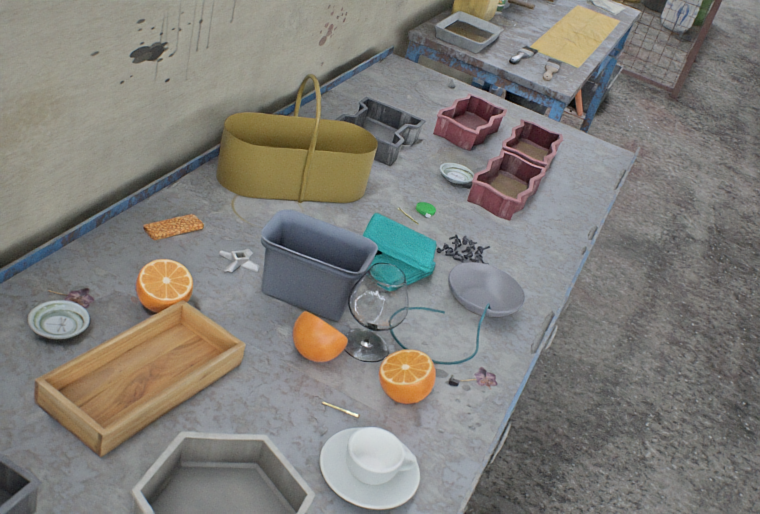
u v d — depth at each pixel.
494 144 2.530
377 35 2.900
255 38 2.110
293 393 1.469
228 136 1.891
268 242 1.588
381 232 1.816
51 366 1.381
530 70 3.003
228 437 1.268
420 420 1.493
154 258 1.678
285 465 1.249
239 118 1.986
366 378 1.547
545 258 2.060
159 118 1.864
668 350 3.319
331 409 1.461
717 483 2.760
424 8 3.246
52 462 1.231
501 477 2.541
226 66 2.037
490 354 1.697
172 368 1.430
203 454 1.277
